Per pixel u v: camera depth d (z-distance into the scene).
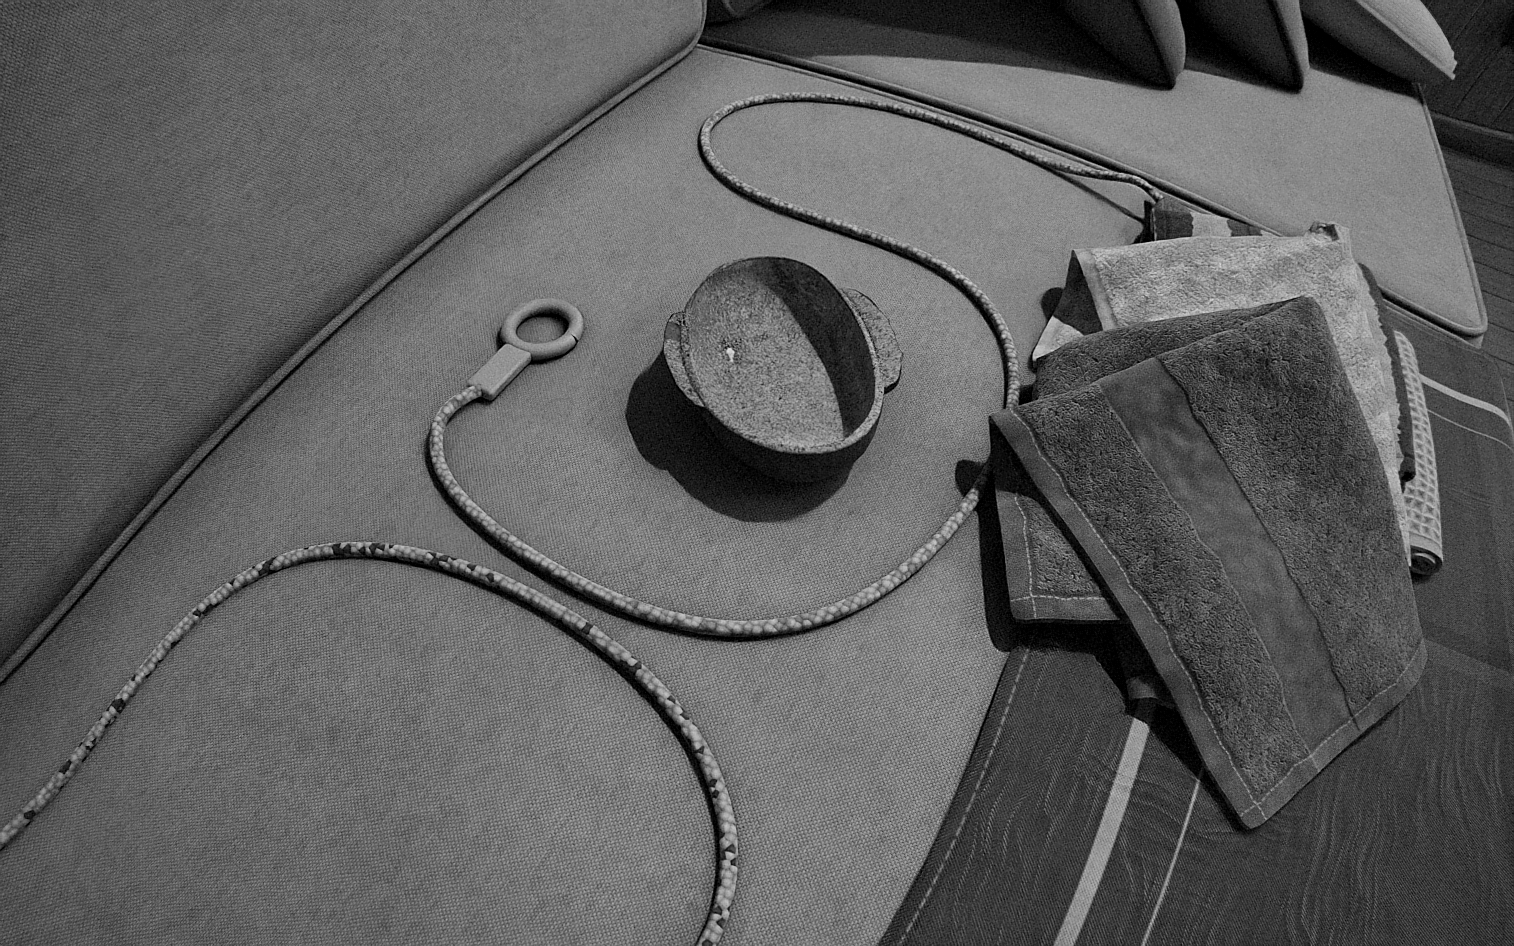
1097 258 0.451
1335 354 0.343
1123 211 0.551
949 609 0.361
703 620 0.349
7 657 0.309
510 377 0.428
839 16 0.727
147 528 0.369
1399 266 0.551
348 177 0.415
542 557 0.364
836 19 0.722
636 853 0.294
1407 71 0.772
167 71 0.299
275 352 0.413
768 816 0.305
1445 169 0.684
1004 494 0.381
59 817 0.276
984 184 0.558
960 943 0.274
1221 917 0.272
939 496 0.397
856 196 0.541
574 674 0.338
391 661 0.336
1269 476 0.346
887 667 0.344
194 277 0.351
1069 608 0.342
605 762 0.316
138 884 0.263
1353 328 0.383
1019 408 0.383
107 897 0.259
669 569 0.370
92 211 0.291
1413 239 0.580
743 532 0.382
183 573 0.354
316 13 0.355
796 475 0.380
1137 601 0.337
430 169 0.464
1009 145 0.584
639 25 0.579
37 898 0.256
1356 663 0.316
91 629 0.331
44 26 0.251
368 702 0.324
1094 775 0.314
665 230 0.512
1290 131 0.675
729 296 0.450
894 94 0.656
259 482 0.389
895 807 0.308
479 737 0.318
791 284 0.453
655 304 0.471
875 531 0.384
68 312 0.295
